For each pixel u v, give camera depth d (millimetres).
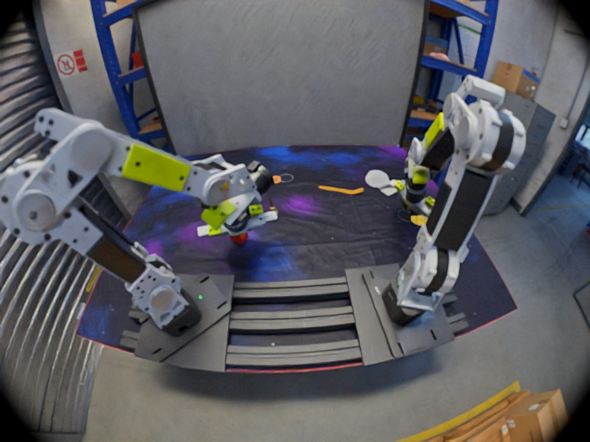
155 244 595
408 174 475
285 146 1070
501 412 442
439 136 295
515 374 631
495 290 419
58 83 587
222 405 766
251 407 771
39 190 97
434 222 262
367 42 691
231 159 987
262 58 742
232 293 435
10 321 325
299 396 818
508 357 732
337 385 852
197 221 670
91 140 125
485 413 530
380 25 626
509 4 598
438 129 287
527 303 954
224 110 907
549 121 842
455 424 559
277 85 842
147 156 185
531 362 634
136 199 1633
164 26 564
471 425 511
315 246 584
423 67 1237
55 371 477
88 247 161
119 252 195
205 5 536
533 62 900
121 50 967
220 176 283
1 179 363
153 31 567
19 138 441
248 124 975
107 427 509
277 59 753
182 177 234
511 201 1837
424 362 873
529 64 935
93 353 808
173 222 669
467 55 1081
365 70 789
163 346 324
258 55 731
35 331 455
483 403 588
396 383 817
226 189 300
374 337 351
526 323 847
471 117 174
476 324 364
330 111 944
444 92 1370
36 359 394
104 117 1127
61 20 426
